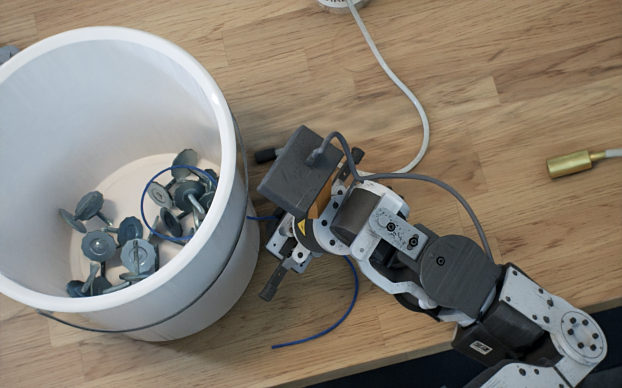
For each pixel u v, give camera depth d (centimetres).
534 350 129.6
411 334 146.7
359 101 156.2
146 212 155.9
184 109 144.9
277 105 157.8
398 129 154.4
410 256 123.9
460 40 156.5
